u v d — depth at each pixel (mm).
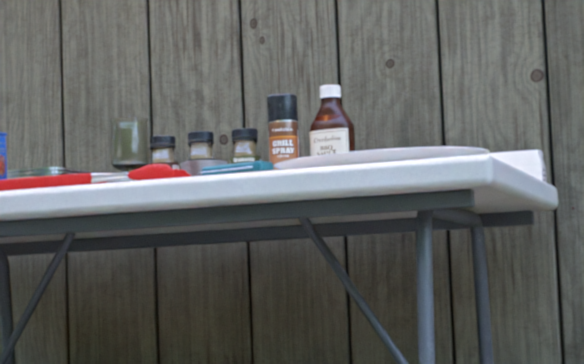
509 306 2653
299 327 2786
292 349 2788
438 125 2723
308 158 2234
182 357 2864
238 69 2868
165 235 2778
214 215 2195
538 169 2528
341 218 2567
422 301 2125
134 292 2909
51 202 2247
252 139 2682
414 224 2614
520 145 2668
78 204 2231
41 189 2260
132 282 2912
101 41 2975
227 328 2836
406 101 2747
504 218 2560
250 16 2867
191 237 2759
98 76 2971
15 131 3027
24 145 3018
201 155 2695
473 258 2523
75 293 2953
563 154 2640
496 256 2668
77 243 2840
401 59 2756
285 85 2832
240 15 2891
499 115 2685
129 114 2941
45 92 3010
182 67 2909
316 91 2809
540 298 2635
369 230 2642
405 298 2720
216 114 2877
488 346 2516
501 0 2699
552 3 2667
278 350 2797
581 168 2627
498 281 2663
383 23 2774
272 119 2636
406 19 2759
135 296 2908
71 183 2307
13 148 3026
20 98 3029
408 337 2713
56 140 2993
